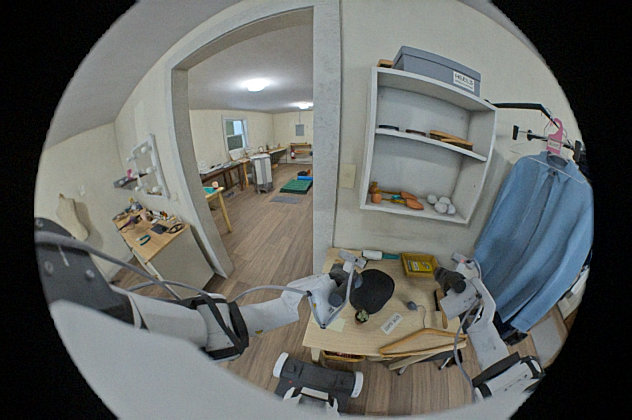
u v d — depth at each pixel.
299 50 0.908
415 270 0.683
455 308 0.233
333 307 0.328
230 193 3.547
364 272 0.592
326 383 0.610
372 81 0.325
